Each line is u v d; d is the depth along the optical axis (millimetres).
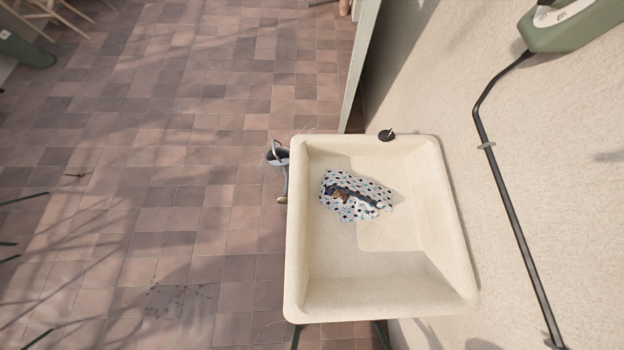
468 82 327
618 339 166
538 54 222
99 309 757
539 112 222
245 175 984
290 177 334
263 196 950
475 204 318
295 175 328
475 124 305
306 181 373
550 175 213
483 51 296
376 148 403
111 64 1192
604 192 172
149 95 1125
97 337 727
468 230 335
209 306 780
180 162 990
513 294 257
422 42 471
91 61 1192
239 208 924
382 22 767
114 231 859
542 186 221
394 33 646
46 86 1110
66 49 1215
